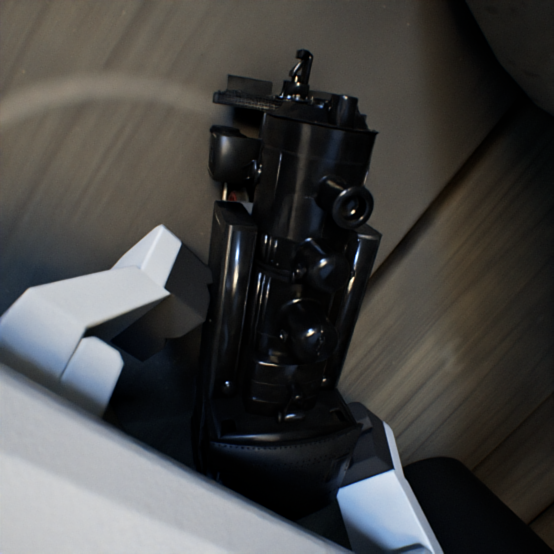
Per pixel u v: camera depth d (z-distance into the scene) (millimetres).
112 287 52
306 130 57
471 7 82
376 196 106
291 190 61
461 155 107
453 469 170
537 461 214
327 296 73
